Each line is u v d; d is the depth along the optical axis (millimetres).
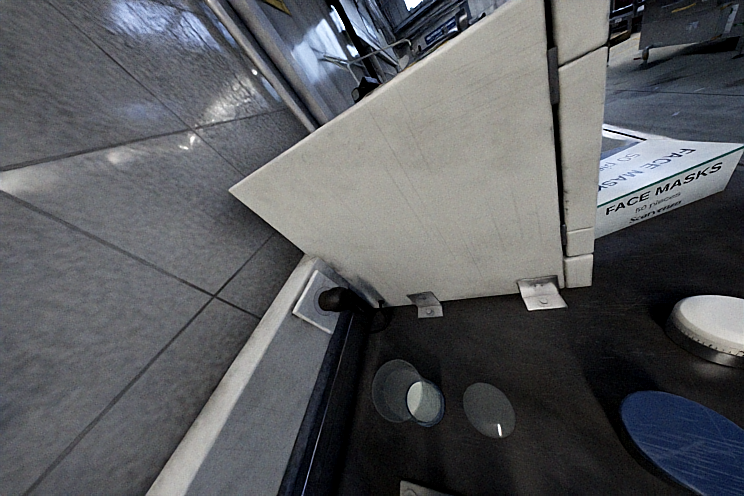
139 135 243
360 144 200
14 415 135
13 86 180
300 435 279
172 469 168
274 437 209
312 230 304
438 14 6127
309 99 574
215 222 281
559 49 135
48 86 197
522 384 262
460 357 319
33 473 134
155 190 238
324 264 359
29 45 195
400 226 271
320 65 800
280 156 224
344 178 231
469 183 212
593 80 143
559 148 180
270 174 242
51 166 182
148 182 235
